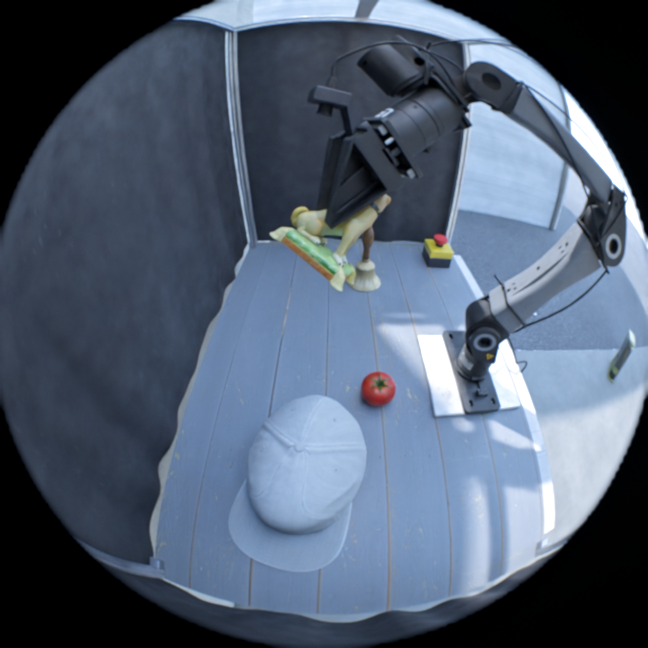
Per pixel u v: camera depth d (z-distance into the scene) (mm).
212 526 310
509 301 348
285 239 304
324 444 320
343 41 449
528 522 266
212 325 743
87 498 181
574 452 1014
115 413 285
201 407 460
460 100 212
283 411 372
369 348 553
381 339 570
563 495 840
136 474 292
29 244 136
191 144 439
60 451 165
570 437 1096
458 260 791
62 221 183
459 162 642
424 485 355
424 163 684
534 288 316
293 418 348
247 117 612
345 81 537
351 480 318
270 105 587
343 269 305
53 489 120
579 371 1424
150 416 352
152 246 369
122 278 308
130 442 311
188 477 364
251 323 610
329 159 286
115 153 241
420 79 233
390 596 227
